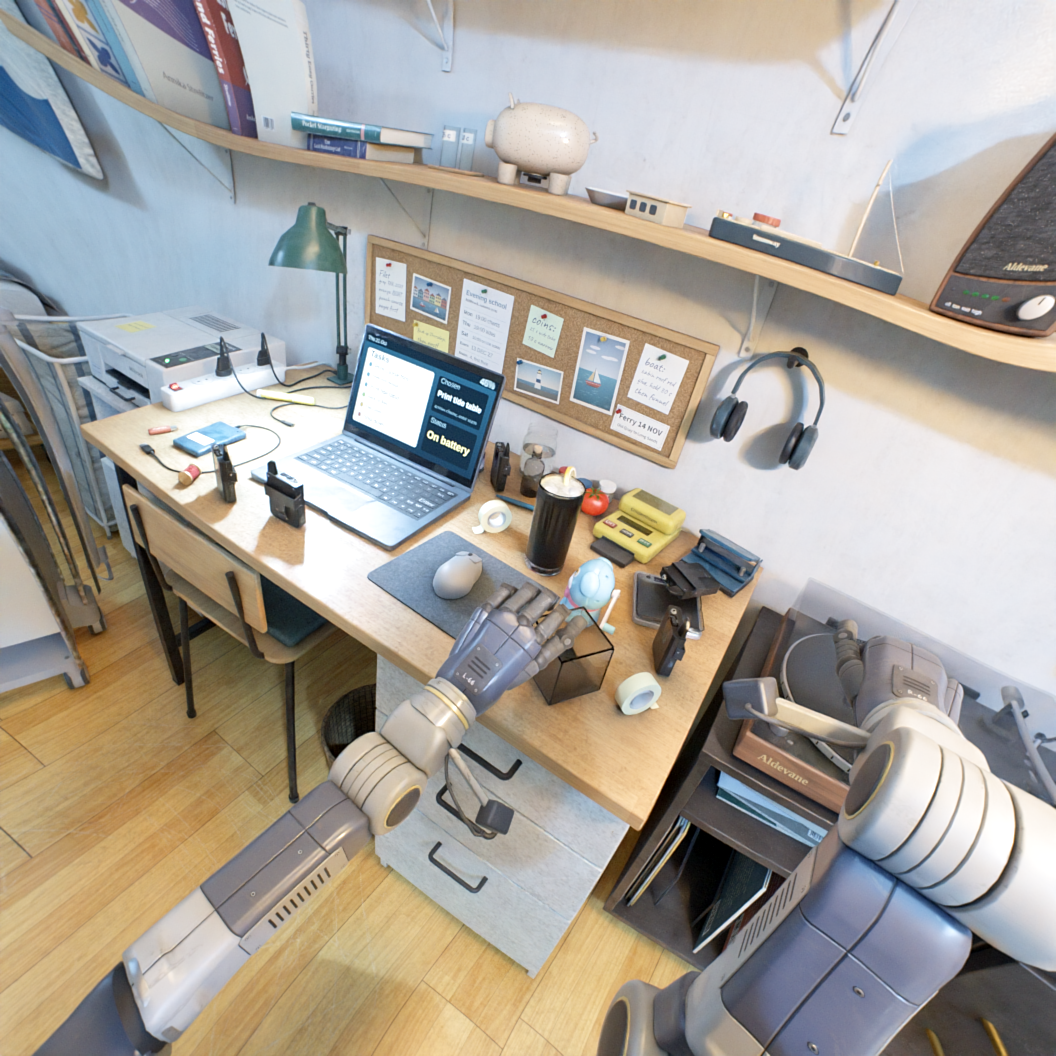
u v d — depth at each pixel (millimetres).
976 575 851
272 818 1200
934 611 913
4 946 981
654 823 994
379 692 810
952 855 217
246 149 967
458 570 793
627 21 784
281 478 826
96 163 1522
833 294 605
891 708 315
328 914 1064
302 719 1419
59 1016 925
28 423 1927
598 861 698
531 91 895
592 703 693
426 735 495
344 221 1224
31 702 1288
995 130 658
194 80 1086
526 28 856
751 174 788
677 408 998
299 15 907
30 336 1641
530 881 815
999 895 212
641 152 855
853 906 245
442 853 935
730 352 922
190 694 1312
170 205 1528
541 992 1020
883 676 369
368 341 1045
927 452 823
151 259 1694
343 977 978
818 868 269
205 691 1423
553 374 1099
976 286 567
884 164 702
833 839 274
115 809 1130
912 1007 243
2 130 1768
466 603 791
